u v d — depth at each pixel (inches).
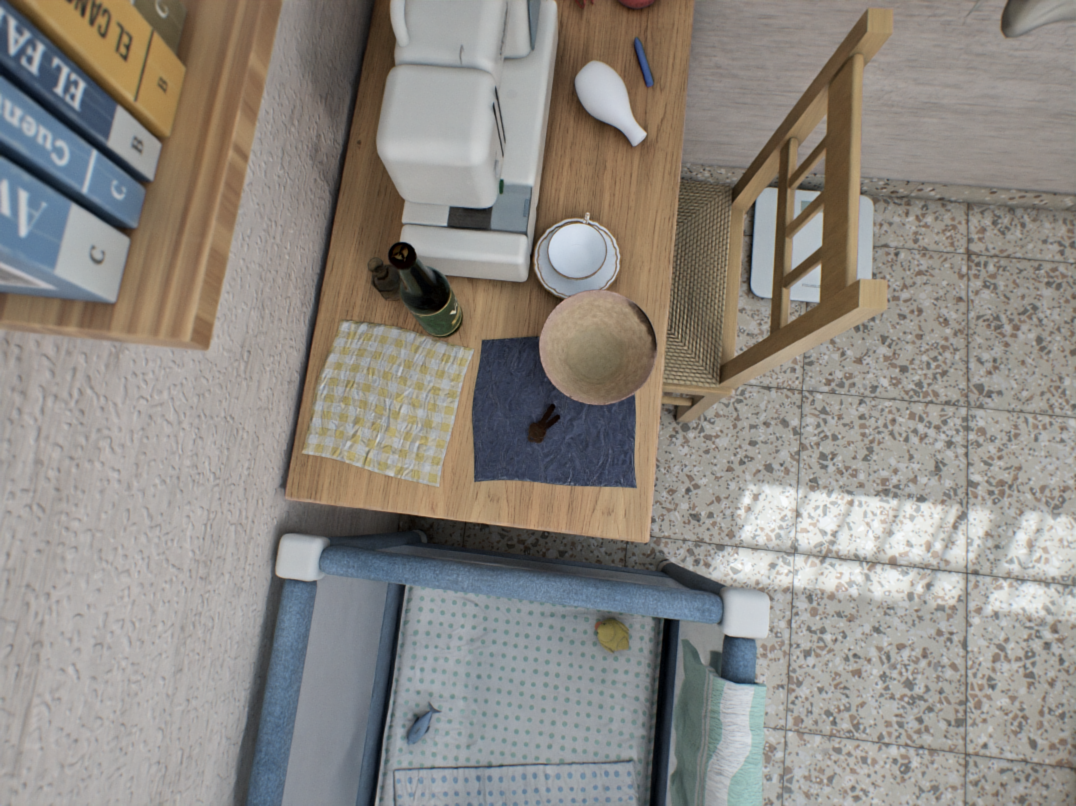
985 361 62.57
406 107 25.43
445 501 33.92
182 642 27.43
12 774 19.24
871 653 58.47
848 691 58.01
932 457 61.24
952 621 58.57
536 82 34.25
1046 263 63.95
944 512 60.29
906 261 64.76
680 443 62.76
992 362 62.51
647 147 36.87
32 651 19.56
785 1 44.14
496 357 35.12
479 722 52.45
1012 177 60.87
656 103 37.33
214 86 12.85
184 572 27.07
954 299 63.81
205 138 12.65
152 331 11.99
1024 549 59.33
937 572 59.39
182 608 27.18
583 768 51.30
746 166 64.32
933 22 44.39
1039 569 58.95
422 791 51.61
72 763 21.68
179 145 12.65
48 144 10.17
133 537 23.65
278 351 33.35
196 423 26.85
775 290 38.28
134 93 11.57
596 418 34.25
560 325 32.73
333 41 35.89
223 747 31.81
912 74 49.42
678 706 38.37
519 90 34.22
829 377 63.11
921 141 57.23
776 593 59.83
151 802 26.33
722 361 46.49
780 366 63.57
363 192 37.33
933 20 44.22
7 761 19.01
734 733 30.77
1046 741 56.40
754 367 40.03
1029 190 62.45
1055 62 46.55
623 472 33.66
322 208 36.80
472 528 62.39
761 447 62.27
